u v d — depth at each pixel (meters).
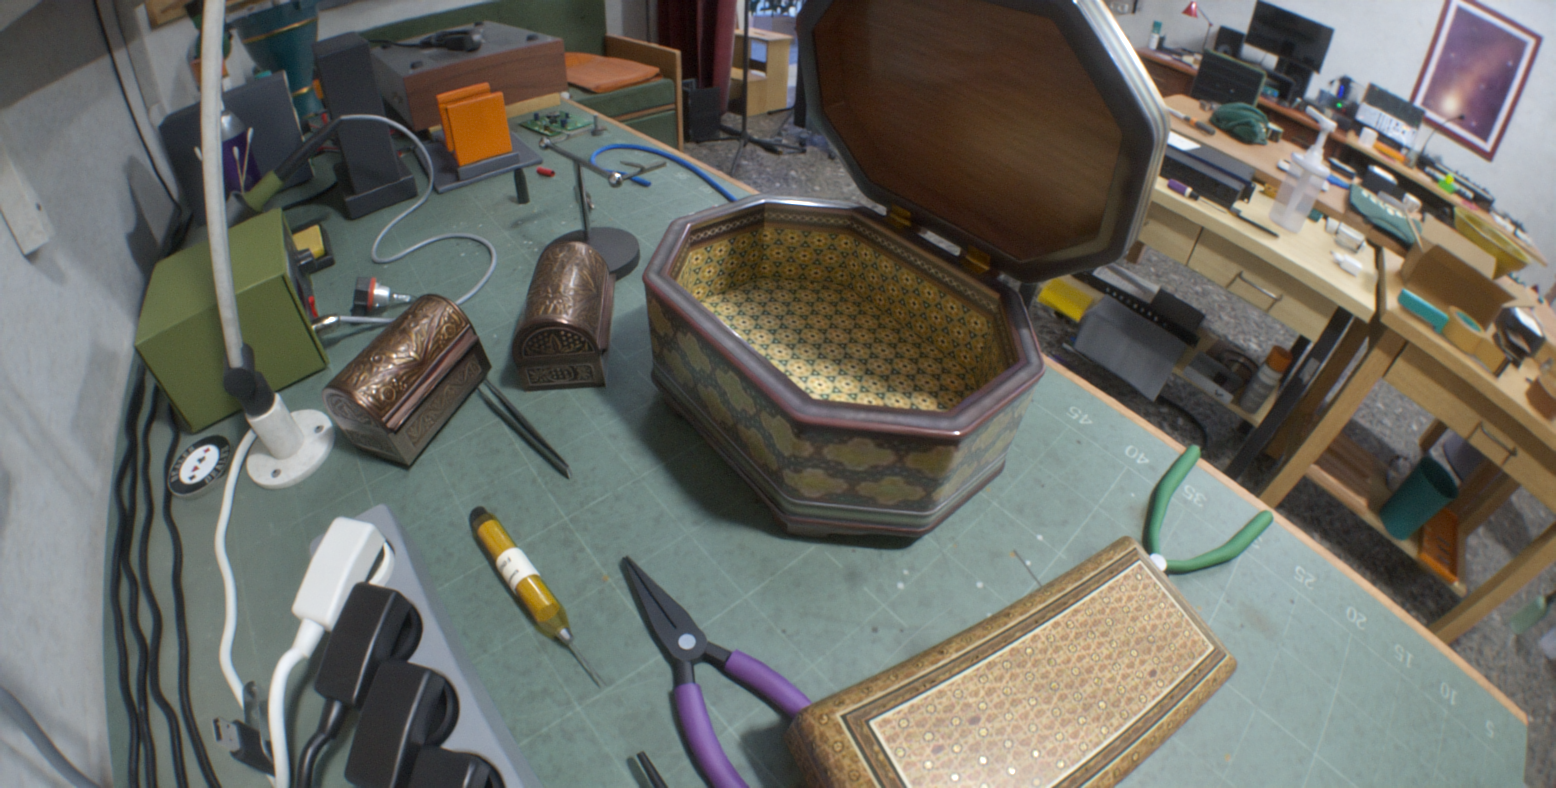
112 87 0.487
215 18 0.182
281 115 0.615
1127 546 0.264
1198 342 1.600
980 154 0.341
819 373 0.380
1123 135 0.231
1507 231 1.807
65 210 0.336
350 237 0.564
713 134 3.200
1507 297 0.718
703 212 0.399
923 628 0.284
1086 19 0.209
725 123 3.421
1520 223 1.901
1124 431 0.393
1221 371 1.474
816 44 0.363
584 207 0.486
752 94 3.455
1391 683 0.229
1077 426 0.395
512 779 0.186
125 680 0.196
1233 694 0.244
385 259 0.520
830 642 0.278
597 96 2.515
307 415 0.360
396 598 0.219
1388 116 2.376
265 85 0.578
